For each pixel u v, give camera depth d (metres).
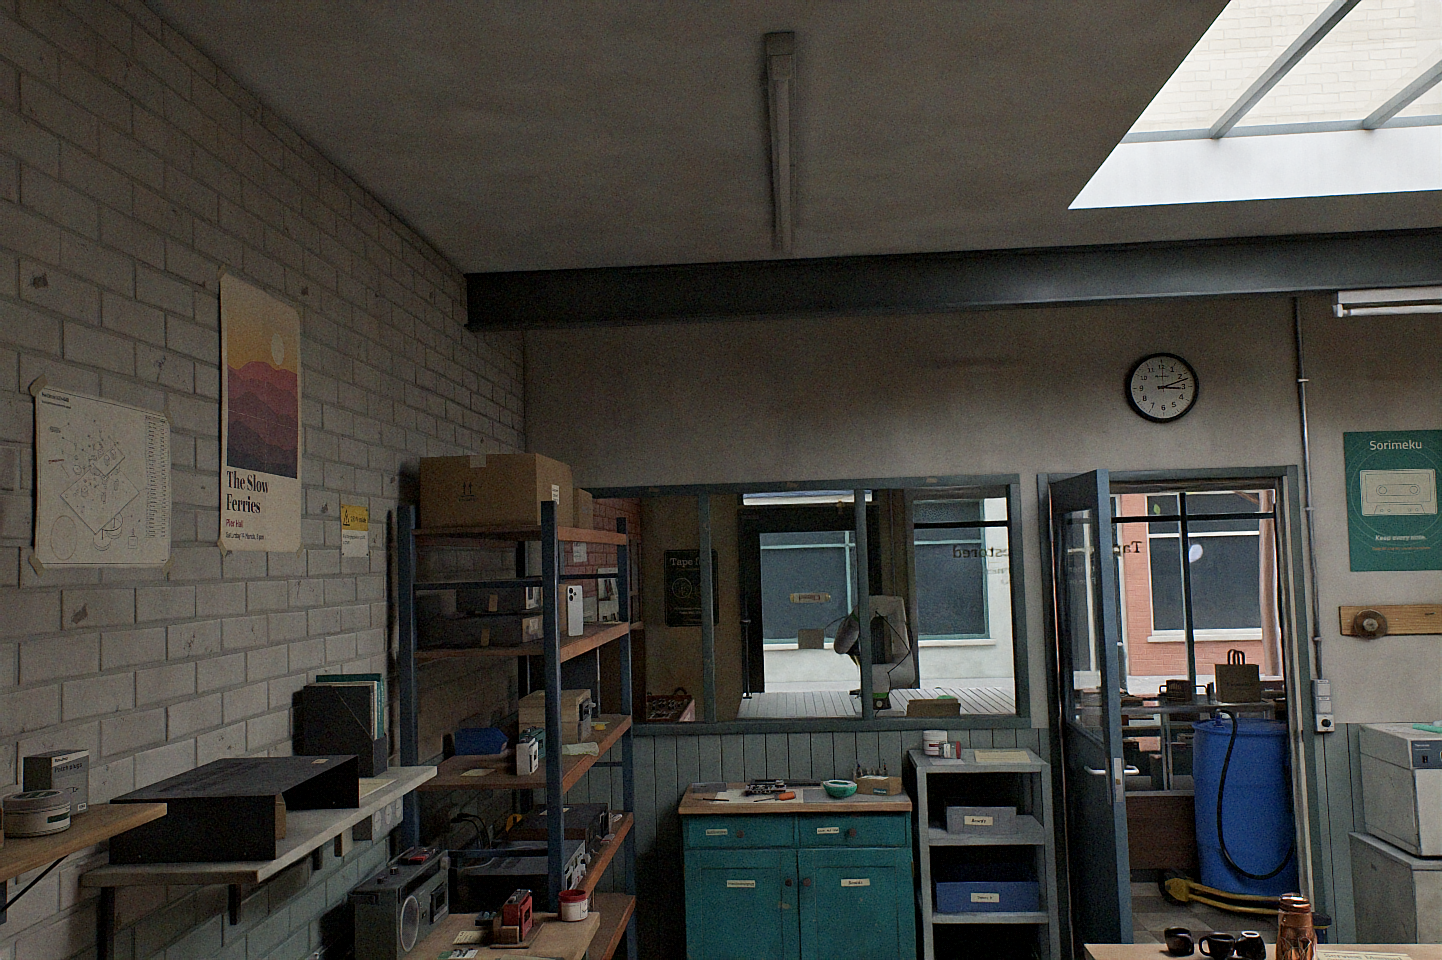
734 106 2.984
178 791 2.184
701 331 5.546
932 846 5.346
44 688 1.985
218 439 2.610
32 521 1.967
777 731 5.411
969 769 4.908
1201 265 4.470
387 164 3.338
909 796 5.307
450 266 4.441
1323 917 5.048
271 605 2.834
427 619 4.029
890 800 4.884
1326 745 5.262
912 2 2.454
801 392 5.499
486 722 4.731
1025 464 5.414
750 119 3.075
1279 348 5.371
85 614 2.099
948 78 2.851
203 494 2.529
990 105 3.032
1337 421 5.336
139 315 2.306
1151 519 9.477
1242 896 5.998
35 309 1.999
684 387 5.536
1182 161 3.955
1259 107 9.208
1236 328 5.388
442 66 2.698
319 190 3.223
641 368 5.554
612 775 5.457
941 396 5.456
